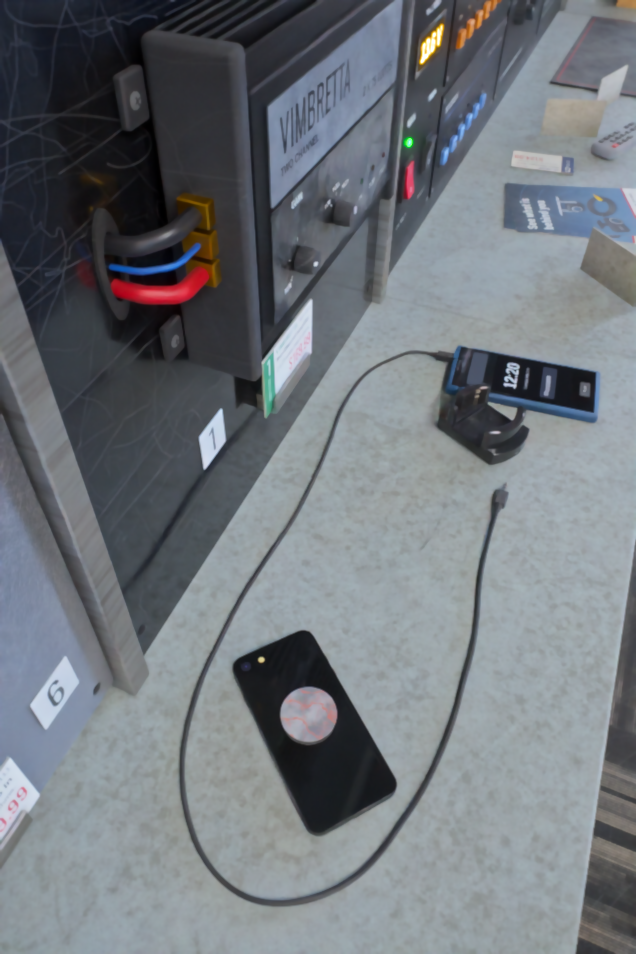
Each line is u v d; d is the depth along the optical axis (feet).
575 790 1.582
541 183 3.554
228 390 1.780
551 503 2.144
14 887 1.436
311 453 2.268
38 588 1.263
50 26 0.915
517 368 2.512
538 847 1.502
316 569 1.969
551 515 2.112
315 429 2.342
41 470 1.126
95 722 1.668
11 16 0.855
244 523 2.073
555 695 1.731
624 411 2.426
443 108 2.931
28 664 1.305
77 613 1.415
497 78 3.860
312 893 1.438
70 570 1.349
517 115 4.126
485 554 1.996
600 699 1.726
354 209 1.571
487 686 1.744
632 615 5.299
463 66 3.097
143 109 1.109
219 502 1.947
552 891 1.447
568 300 2.867
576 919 1.415
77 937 1.381
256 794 1.565
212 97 1.063
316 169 1.411
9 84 0.882
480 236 3.195
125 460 1.413
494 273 2.993
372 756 1.601
